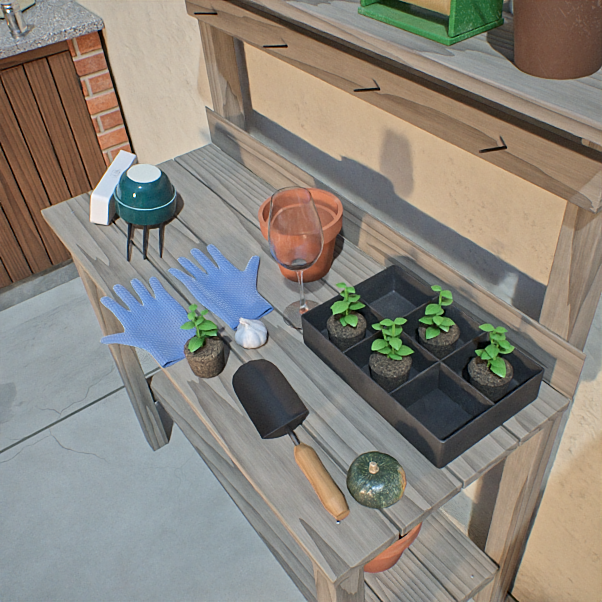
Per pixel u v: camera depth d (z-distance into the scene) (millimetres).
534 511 1256
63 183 2228
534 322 886
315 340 967
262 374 962
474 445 854
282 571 1570
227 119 1418
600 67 650
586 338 889
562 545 1229
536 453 1030
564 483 1137
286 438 884
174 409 1658
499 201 957
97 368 2118
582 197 709
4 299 2347
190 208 1320
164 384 1723
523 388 849
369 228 1122
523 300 1011
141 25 1771
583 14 588
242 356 1004
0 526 1716
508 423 875
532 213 914
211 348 951
